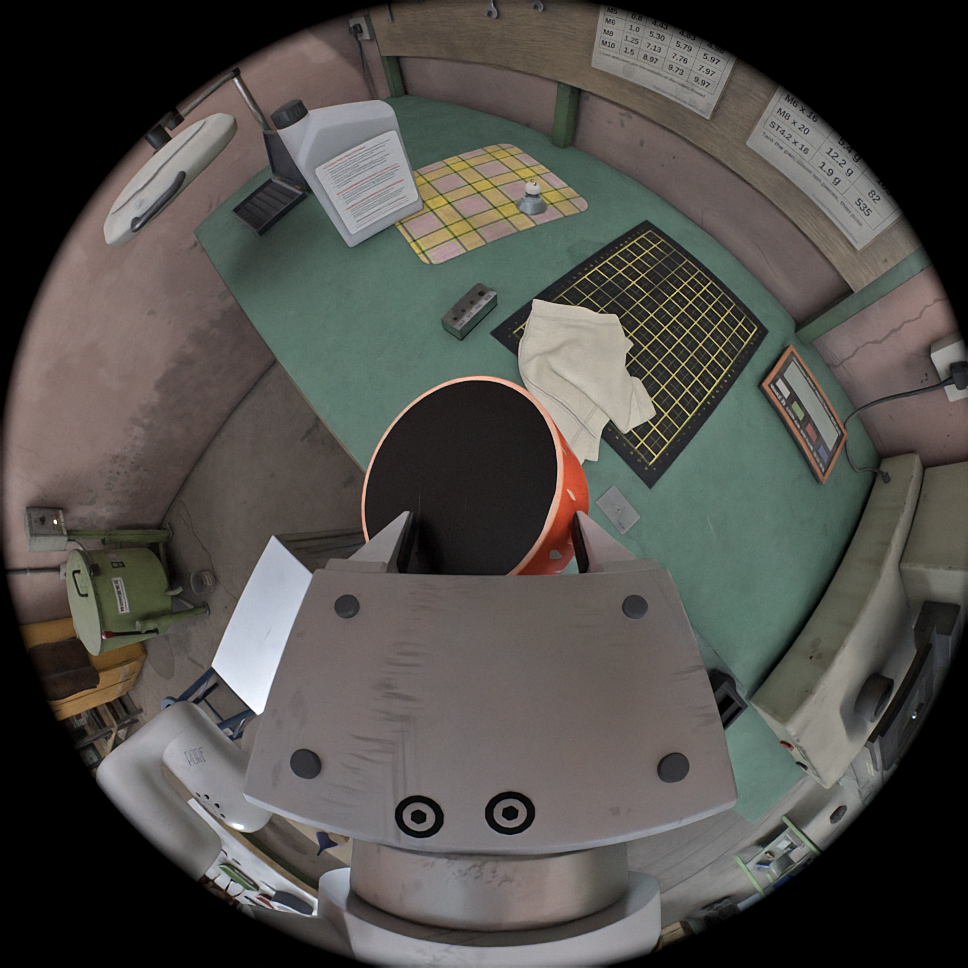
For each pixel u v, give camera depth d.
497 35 0.208
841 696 0.228
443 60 0.335
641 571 0.079
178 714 0.201
